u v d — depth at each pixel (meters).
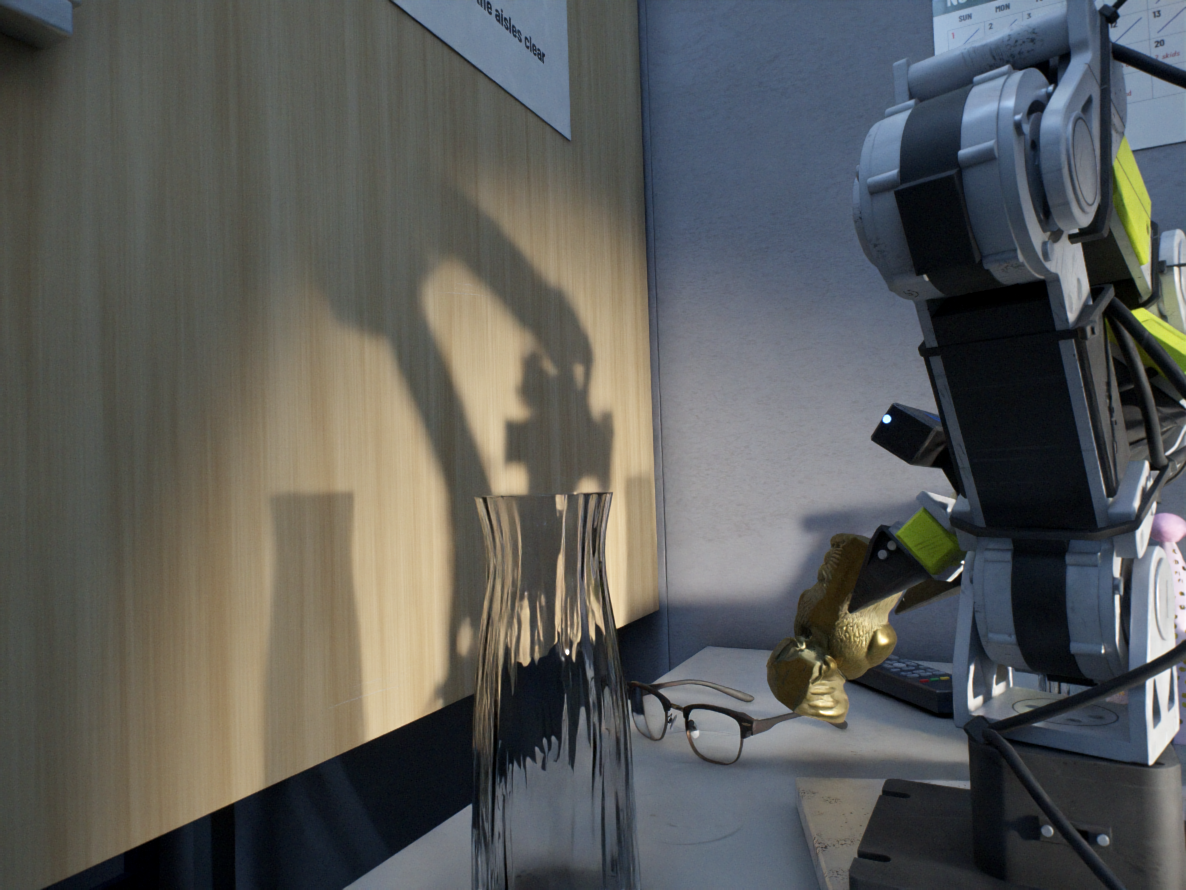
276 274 0.475
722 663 0.876
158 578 0.398
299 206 0.494
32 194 0.353
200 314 0.427
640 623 1.026
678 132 1.014
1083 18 0.311
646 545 0.973
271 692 0.458
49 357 0.356
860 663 0.518
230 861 1.270
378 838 1.214
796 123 0.946
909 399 0.885
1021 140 0.279
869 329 0.905
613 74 0.948
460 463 0.634
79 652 0.362
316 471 0.496
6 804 0.333
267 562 0.459
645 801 0.513
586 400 0.843
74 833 0.357
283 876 1.303
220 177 0.442
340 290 0.522
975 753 0.360
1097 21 0.322
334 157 0.523
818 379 0.930
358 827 1.233
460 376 0.639
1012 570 0.363
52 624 0.352
